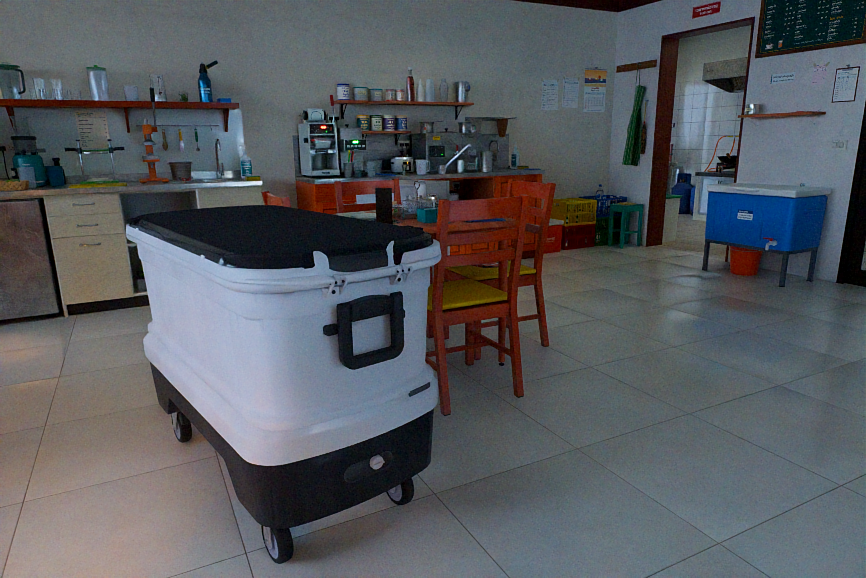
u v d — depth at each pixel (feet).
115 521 5.875
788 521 5.718
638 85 19.521
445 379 7.990
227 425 4.842
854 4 13.834
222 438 5.145
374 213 9.614
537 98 19.521
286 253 4.267
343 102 15.988
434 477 6.562
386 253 4.590
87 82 13.723
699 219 26.790
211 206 13.806
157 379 6.874
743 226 15.285
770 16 15.619
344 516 5.899
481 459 6.918
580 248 20.287
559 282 15.478
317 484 4.803
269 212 6.896
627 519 5.785
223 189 13.847
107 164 14.258
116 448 7.298
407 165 16.802
